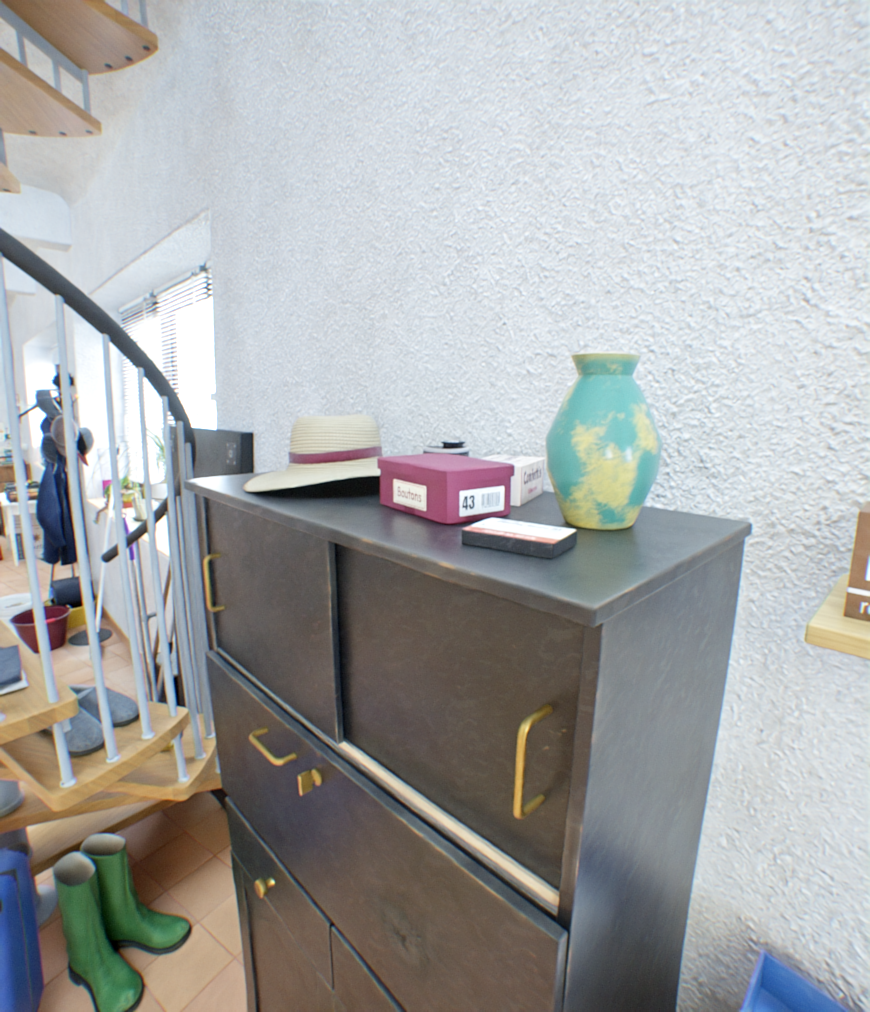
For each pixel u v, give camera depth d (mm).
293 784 897
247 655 1029
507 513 756
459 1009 635
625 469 635
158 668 2652
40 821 1594
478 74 971
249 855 1125
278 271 1571
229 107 1706
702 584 623
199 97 1870
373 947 775
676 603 571
